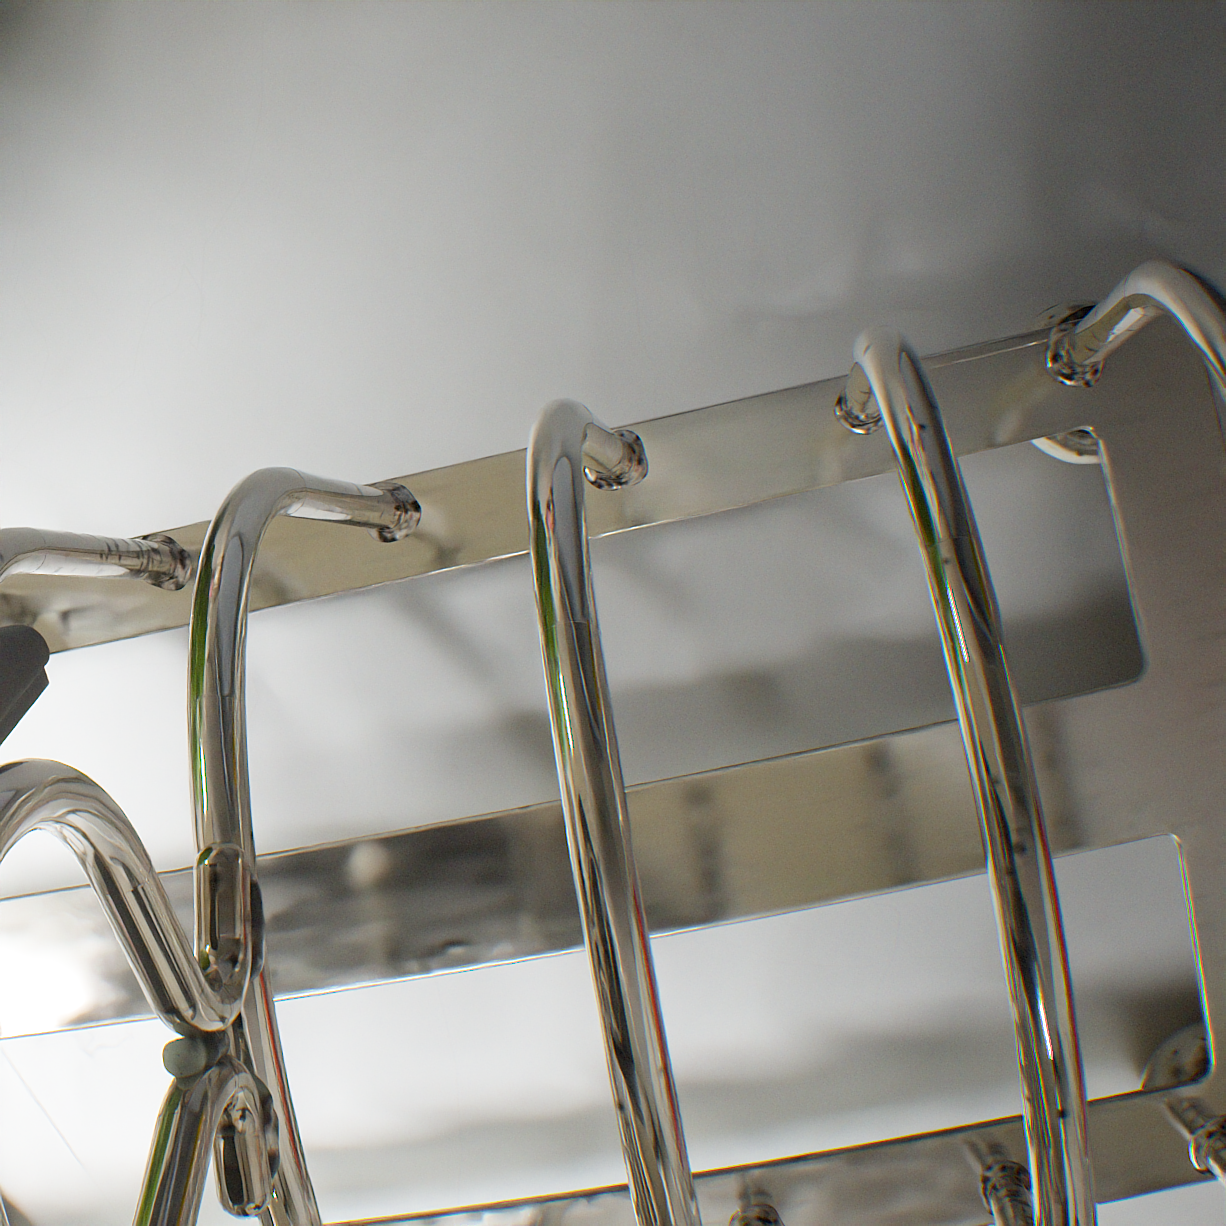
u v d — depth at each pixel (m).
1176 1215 0.166
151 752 0.205
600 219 0.191
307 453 0.201
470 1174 0.191
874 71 0.182
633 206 0.190
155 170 0.208
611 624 0.189
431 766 0.195
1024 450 0.176
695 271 0.188
